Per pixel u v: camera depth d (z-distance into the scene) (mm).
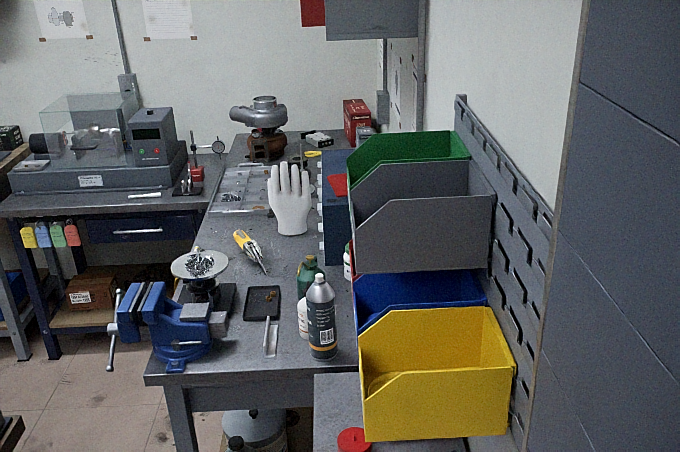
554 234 498
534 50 718
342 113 3014
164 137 2594
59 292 3321
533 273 683
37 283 2737
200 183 2716
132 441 2431
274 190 1948
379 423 807
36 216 2577
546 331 530
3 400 2670
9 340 3061
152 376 1414
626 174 375
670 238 329
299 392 1555
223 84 2932
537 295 692
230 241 1994
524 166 774
